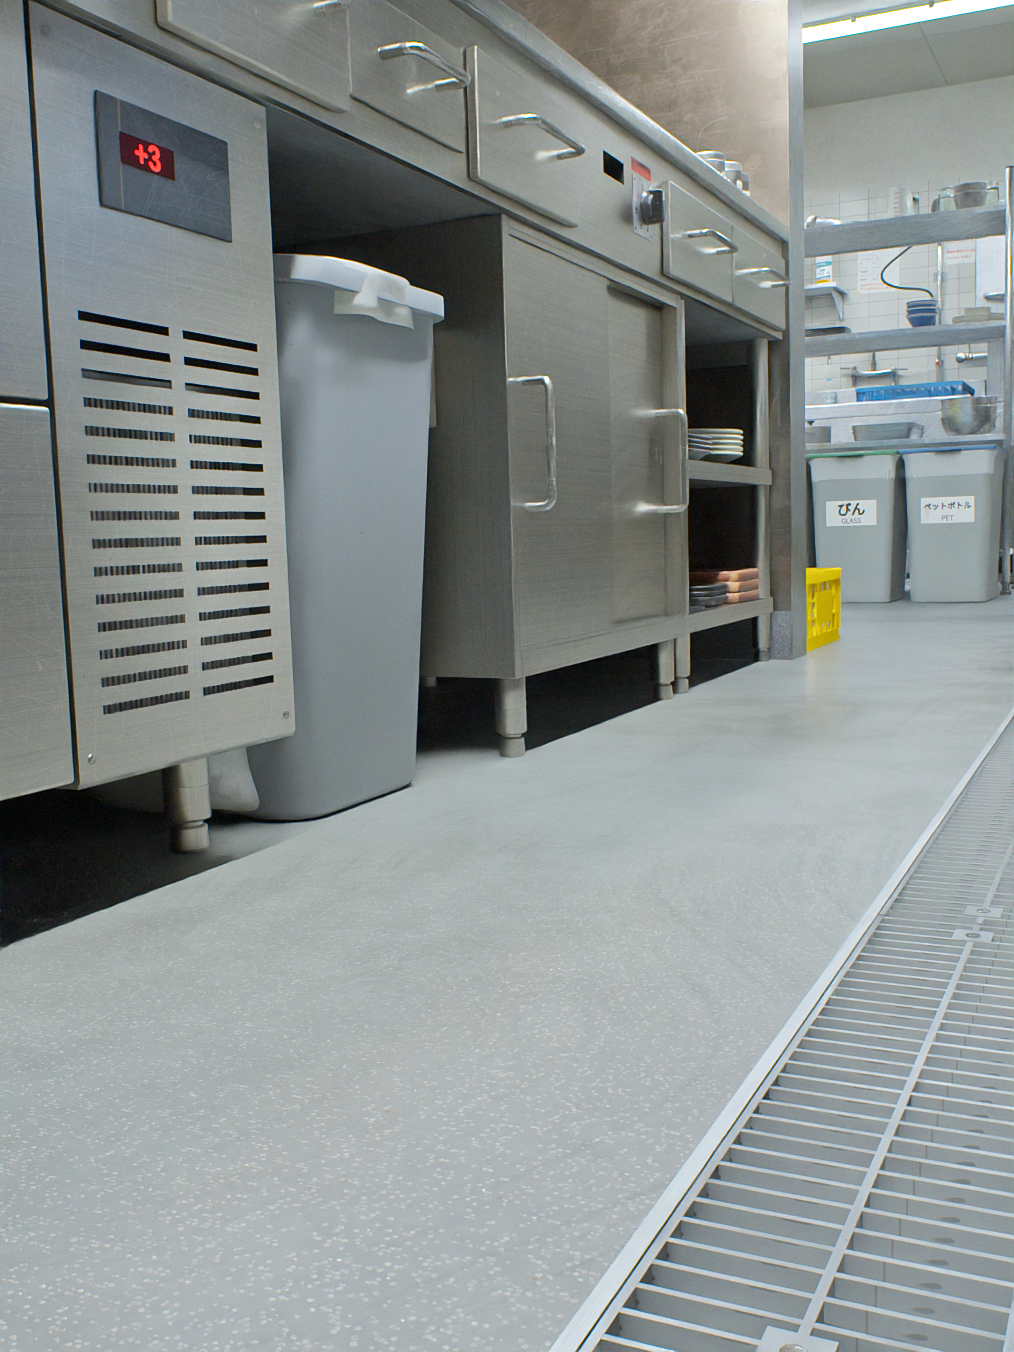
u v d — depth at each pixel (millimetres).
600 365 1815
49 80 902
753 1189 547
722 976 808
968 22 5819
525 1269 492
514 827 1238
